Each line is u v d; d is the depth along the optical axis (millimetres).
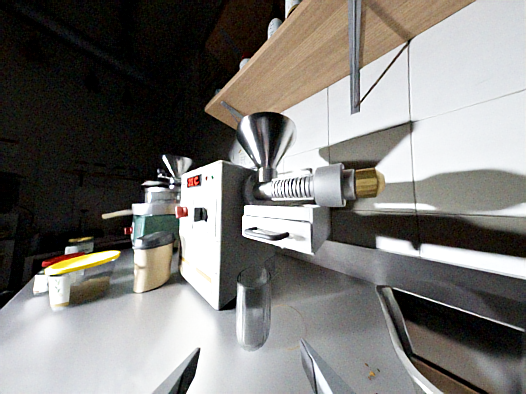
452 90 303
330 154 456
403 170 342
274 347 203
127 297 316
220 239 259
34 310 296
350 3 282
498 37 277
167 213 568
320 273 398
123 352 205
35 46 1402
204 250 291
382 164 368
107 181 1757
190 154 1304
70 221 1545
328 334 222
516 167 256
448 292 282
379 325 240
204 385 166
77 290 312
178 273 408
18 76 1389
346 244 397
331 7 289
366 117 396
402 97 351
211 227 271
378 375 175
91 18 1503
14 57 1385
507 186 260
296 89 479
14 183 1178
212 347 205
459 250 287
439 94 314
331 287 336
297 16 300
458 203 290
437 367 183
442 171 304
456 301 277
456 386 169
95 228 1672
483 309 260
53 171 1483
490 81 277
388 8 295
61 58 1572
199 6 1244
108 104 1805
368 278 362
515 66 264
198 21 1254
